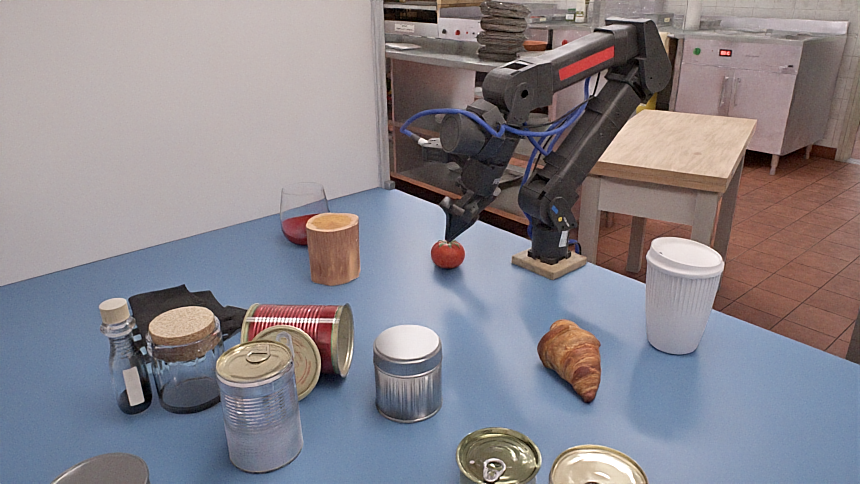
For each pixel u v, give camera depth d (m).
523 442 0.613
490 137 0.888
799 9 4.592
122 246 1.115
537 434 0.674
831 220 3.537
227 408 0.602
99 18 0.992
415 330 0.717
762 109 4.214
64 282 1.017
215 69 1.137
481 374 0.776
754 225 3.474
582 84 2.851
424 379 0.677
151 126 1.090
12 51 0.929
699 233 1.914
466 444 0.610
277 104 1.237
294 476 0.620
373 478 0.617
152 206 1.130
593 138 0.988
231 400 0.594
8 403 0.729
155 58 1.064
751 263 3.019
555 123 1.014
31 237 1.015
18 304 0.949
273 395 0.597
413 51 3.518
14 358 0.815
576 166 0.990
